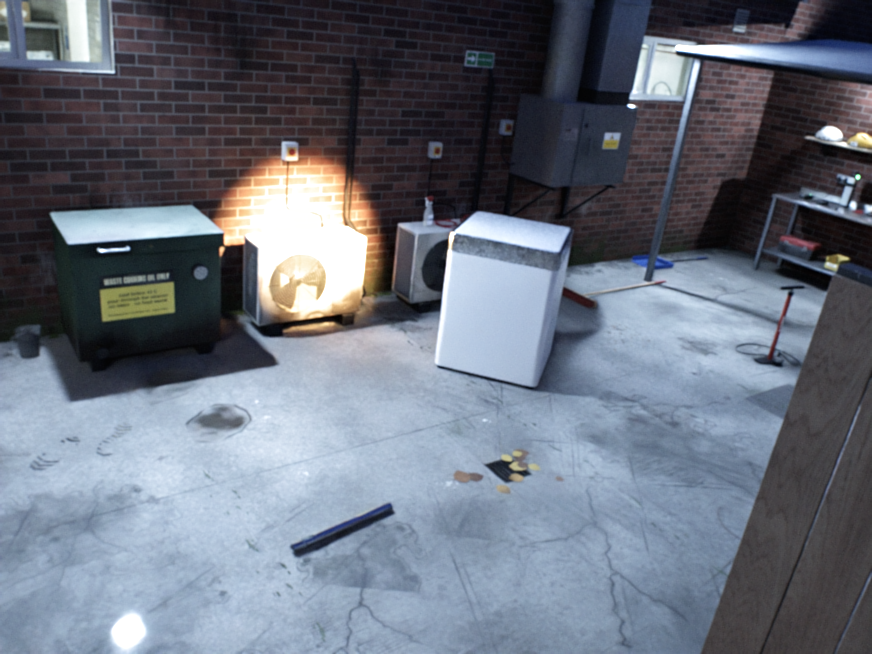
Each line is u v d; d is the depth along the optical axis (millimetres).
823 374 1303
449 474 4015
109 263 4359
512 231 4994
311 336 5439
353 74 5459
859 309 1234
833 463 1306
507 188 6825
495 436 4436
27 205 4580
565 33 5965
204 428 4152
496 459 4205
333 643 2866
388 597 3125
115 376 4570
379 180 6002
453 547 3468
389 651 2862
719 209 8956
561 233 5094
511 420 4635
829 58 6228
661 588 3367
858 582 1289
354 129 5656
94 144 4666
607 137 6428
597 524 3755
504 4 6026
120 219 4661
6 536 3186
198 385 4587
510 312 4877
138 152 4840
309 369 4955
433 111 6040
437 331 5790
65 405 4200
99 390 4395
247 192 5389
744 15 7792
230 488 3682
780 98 8495
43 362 4625
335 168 5728
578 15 5902
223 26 4836
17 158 4446
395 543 3447
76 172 4670
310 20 5155
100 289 4387
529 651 2941
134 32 4546
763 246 8352
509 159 6712
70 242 4167
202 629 2853
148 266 4502
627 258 8286
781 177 8627
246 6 4870
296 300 5383
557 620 3113
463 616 3074
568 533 3662
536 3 6205
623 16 6081
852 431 1268
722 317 6853
